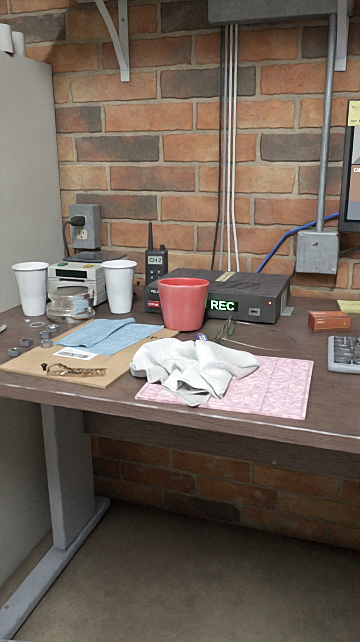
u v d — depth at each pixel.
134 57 1.325
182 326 1.064
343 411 0.741
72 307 1.133
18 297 1.348
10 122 1.255
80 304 1.133
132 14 1.298
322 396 0.788
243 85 1.263
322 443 0.691
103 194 1.456
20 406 1.398
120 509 1.694
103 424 1.468
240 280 1.254
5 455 1.354
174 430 1.399
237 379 0.839
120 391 0.807
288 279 1.275
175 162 1.367
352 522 1.494
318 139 1.243
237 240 1.373
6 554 1.396
